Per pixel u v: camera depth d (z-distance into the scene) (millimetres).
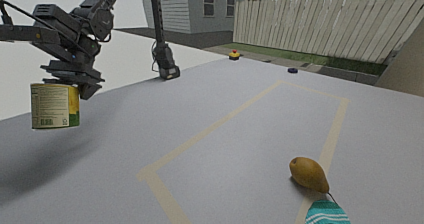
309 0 4024
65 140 433
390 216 279
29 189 312
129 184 324
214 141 438
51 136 446
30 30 246
